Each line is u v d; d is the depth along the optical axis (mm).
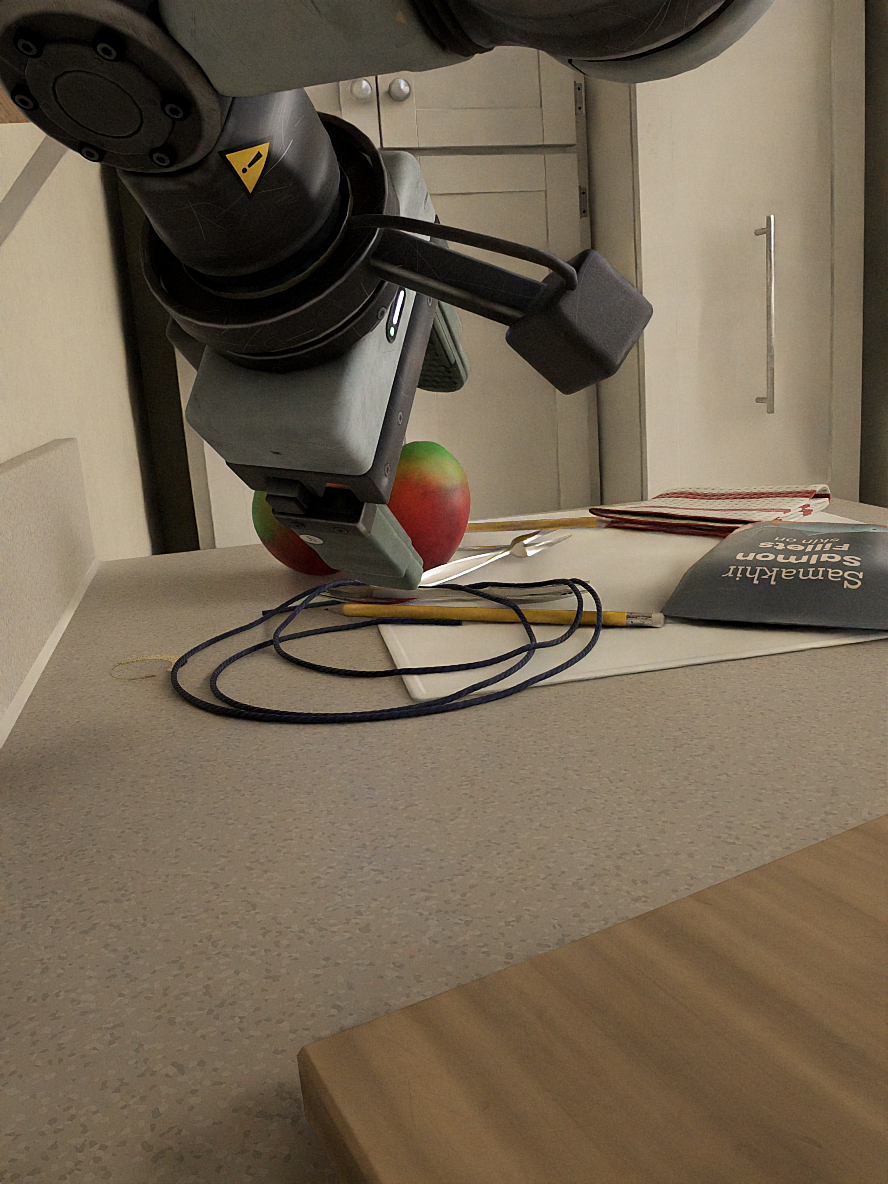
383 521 323
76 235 1056
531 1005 184
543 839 284
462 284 237
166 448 1935
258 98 208
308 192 223
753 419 1566
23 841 304
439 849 283
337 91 1457
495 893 257
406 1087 165
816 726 350
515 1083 164
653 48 156
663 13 138
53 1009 220
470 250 1557
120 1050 205
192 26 165
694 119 1436
